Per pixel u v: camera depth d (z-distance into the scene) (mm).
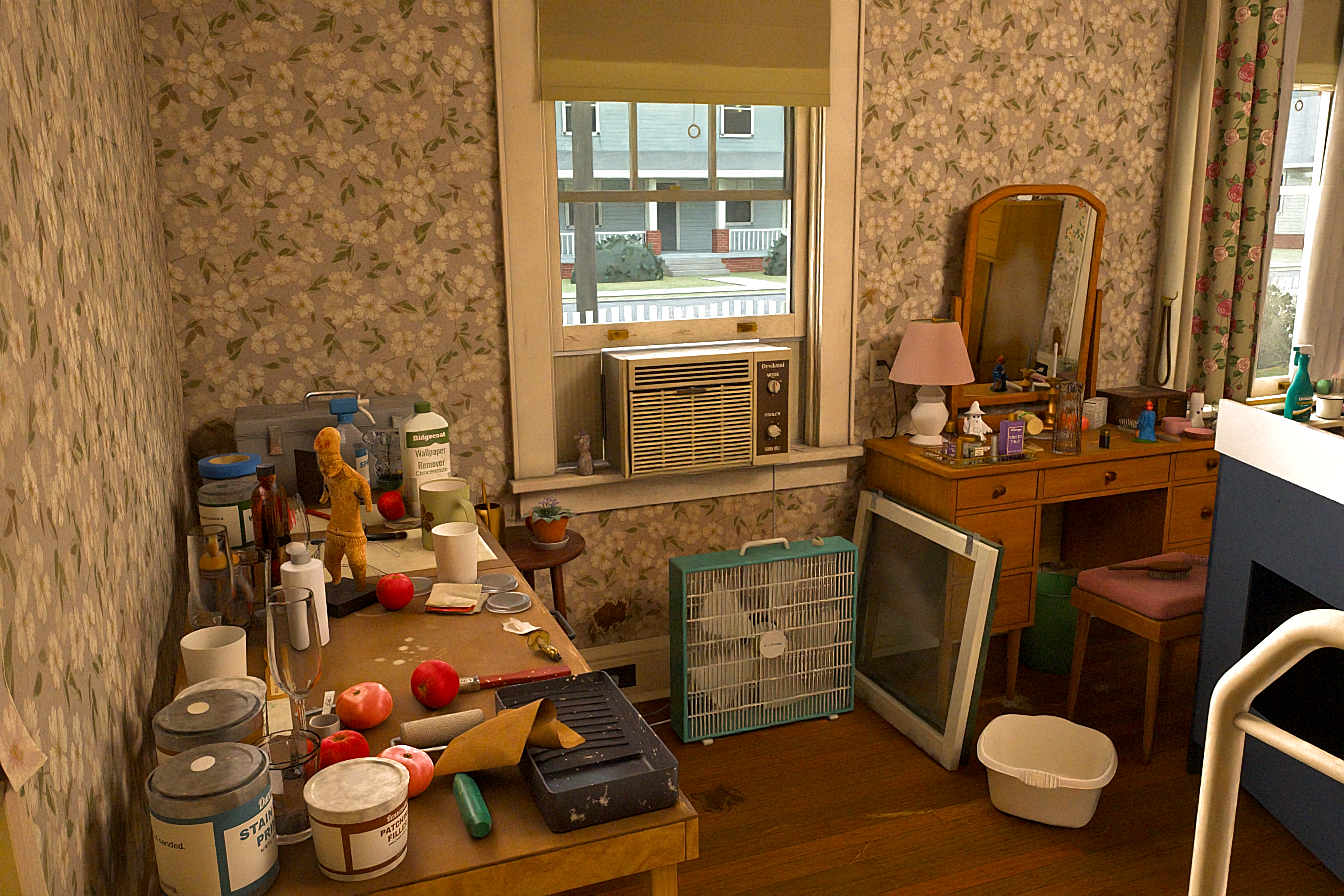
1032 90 3259
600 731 1302
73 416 1132
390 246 2667
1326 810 2174
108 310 1465
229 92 2465
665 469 2907
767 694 2953
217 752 1052
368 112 2583
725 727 2930
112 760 1160
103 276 1449
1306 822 2241
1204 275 3394
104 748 1121
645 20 2745
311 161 2560
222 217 2514
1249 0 3155
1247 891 2263
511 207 2737
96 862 1023
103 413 1334
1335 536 2130
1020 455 2960
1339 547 2118
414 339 2736
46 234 1083
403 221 2666
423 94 2621
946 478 2888
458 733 1295
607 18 2709
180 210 2479
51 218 1118
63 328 1125
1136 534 3301
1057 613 3251
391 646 1608
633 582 3110
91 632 1113
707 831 2505
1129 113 3410
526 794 1199
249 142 2502
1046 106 3290
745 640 2965
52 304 1079
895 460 3118
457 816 1157
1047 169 3340
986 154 3247
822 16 2921
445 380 2787
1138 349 3628
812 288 3138
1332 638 867
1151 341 3628
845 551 2941
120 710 1243
